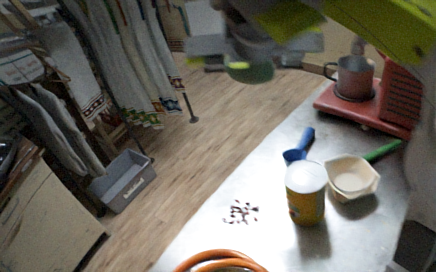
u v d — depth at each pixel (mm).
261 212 591
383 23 130
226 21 197
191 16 2088
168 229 1665
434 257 311
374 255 535
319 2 145
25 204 1020
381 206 580
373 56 1855
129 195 1737
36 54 1187
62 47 903
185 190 1783
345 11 138
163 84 1502
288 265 538
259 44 237
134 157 1859
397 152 641
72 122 1080
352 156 593
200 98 2221
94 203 1674
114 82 1391
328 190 604
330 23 1767
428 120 160
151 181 1845
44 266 1286
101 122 2005
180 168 1871
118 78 1328
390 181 606
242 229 577
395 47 140
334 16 146
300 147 625
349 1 129
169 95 1581
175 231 1655
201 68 2473
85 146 1216
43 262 1270
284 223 576
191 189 1782
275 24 174
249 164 650
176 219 1691
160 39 1259
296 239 560
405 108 576
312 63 2189
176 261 557
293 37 187
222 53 281
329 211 582
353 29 147
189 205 1728
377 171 619
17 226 1018
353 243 548
